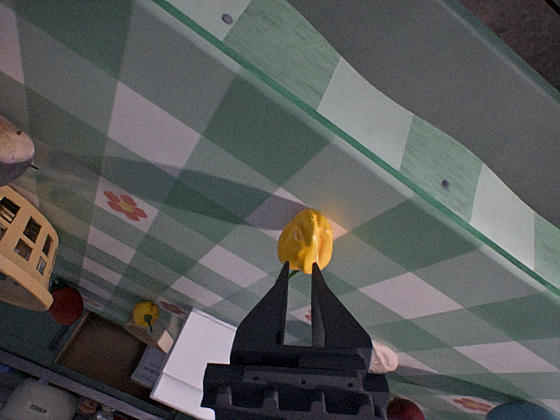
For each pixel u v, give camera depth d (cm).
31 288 39.2
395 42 45.4
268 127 21.1
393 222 24.0
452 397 47.0
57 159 32.4
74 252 52.1
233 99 20.3
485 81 45.5
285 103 19.5
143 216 35.6
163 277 47.7
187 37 18.2
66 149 30.5
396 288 30.4
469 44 42.9
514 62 43.3
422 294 29.8
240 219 30.0
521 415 37.8
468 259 24.4
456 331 32.8
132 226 38.3
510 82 44.7
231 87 19.7
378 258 27.8
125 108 23.9
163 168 27.9
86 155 30.2
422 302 30.8
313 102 20.1
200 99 21.1
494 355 34.0
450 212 22.5
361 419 15.4
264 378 15.6
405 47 45.5
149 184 30.5
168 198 31.2
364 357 17.1
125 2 17.8
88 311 176.1
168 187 29.9
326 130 20.1
